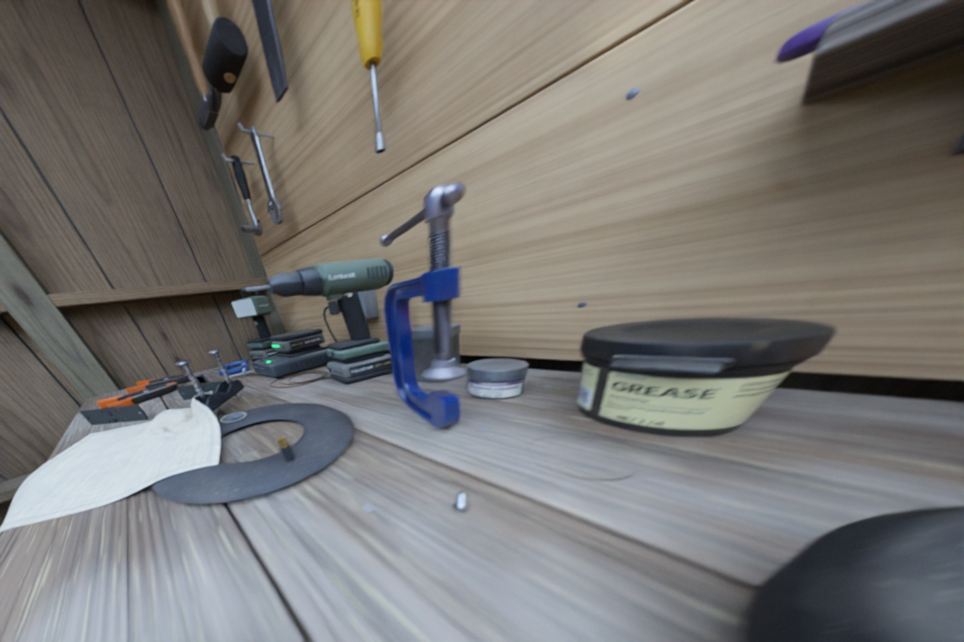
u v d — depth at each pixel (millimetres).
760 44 202
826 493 154
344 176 512
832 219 213
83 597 160
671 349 187
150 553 184
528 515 169
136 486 256
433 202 179
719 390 190
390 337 341
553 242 341
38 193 671
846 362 238
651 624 110
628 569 131
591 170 290
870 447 180
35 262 702
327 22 405
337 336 786
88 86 666
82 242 739
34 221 680
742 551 131
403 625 123
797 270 234
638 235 288
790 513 146
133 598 155
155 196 797
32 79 617
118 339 847
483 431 271
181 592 154
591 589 125
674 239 273
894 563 72
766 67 204
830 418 214
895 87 179
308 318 853
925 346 211
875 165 194
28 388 764
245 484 225
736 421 204
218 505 222
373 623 125
